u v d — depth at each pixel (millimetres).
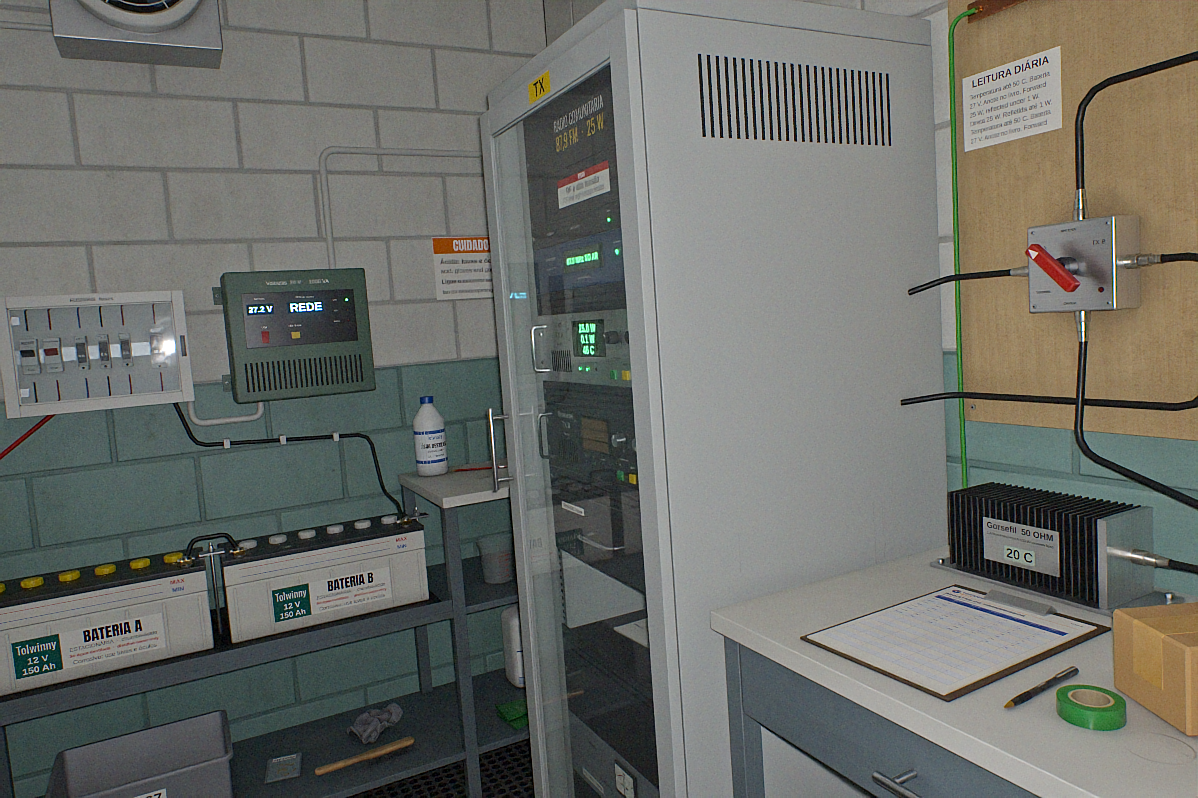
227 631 2154
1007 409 1362
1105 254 1135
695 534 1236
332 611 2169
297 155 2423
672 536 1218
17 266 2117
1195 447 1135
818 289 1329
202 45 2141
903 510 1443
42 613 1868
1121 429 1201
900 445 1432
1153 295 1143
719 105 1223
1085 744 792
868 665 988
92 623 1914
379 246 2545
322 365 2335
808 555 1344
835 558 1372
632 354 1221
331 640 2057
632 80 1154
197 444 2293
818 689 1049
